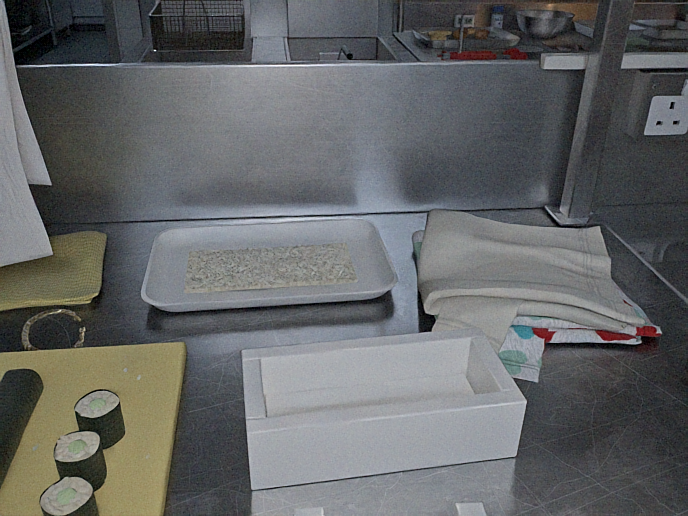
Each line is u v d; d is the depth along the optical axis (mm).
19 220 575
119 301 676
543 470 479
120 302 674
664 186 903
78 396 523
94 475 433
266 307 669
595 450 497
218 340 618
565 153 863
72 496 396
